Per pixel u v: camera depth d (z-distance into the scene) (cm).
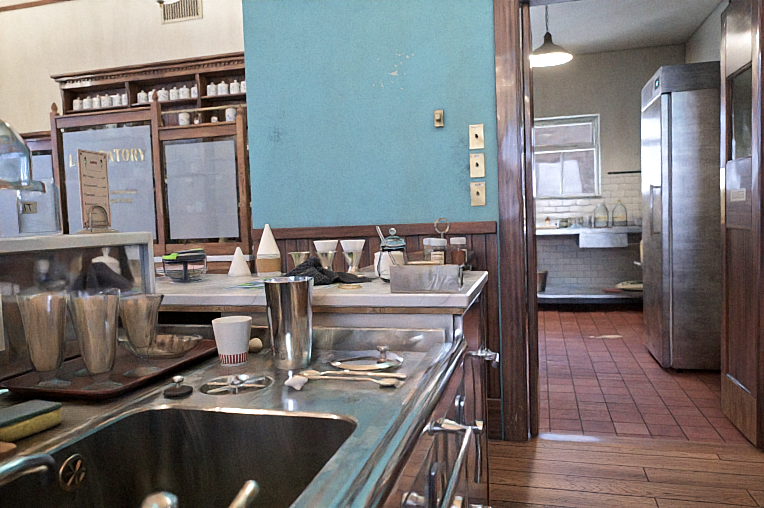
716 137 360.6
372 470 60.7
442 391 90.7
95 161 133.7
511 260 268.9
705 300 368.5
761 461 243.6
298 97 293.7
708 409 308.7
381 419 77.3
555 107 671.7
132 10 578.6
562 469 242.8
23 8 612.6
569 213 675.2
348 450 72.3
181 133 313.5
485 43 267.4
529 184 270.1
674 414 303.0
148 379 104.3
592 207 668.1
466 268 158.5
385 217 285.8
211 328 136.8
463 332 127.2
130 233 135.5
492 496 221.8
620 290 623.8
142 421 92.4
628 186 656.3
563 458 253.6
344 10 284.2
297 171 296.6
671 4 510.4
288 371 111.5
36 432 81.5
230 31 551.7
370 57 282.3
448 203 277.0
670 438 271.5
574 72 663.6
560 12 520.6
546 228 640.6
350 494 57.4
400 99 279.8
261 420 89.2
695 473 234.8
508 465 248.5
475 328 150.8
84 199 129.5
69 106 587.3
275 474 88.9
